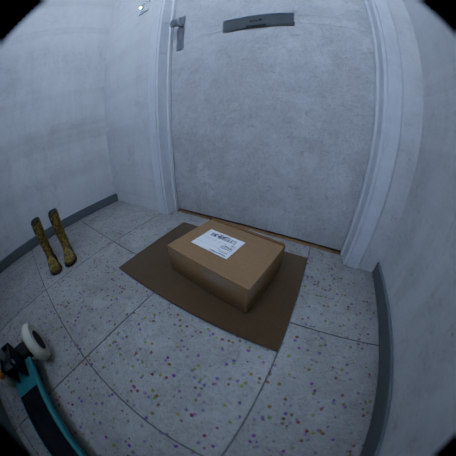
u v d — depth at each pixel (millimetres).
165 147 824
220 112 664
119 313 446
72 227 863
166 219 942
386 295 427
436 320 172
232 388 303
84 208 963
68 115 639
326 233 711
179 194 990
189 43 521
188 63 585
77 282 519
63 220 834
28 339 200
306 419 225
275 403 268
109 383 266
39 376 171
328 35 314
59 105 551
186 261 527
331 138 531
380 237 530
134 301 491
